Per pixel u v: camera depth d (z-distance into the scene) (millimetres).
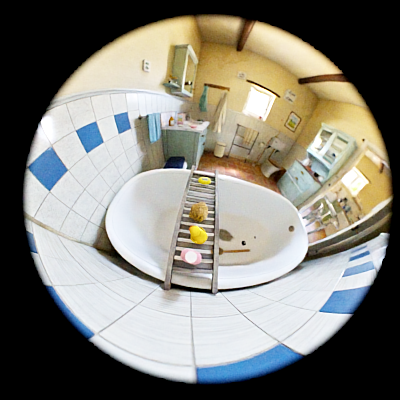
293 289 159
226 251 749
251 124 1582
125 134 386
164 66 258
